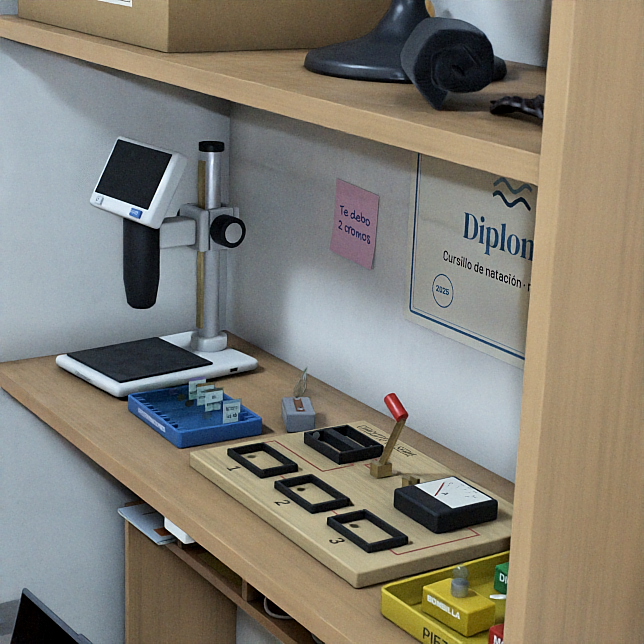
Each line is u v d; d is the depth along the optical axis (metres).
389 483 1.297
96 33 1.347
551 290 0.826
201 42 1.251
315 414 1.499
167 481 1.319
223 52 1.258
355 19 1.328
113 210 1.538
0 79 1.541
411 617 1.056
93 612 1.772
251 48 1.279
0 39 1.530
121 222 1.659
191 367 1.573
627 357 0.873
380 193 1.466
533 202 1.273
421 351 1.441
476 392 1.375
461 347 1.386
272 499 1.254
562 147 0.804
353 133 0.978
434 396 1.432
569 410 0.858
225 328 1.770
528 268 1.289
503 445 1.351
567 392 0.853
